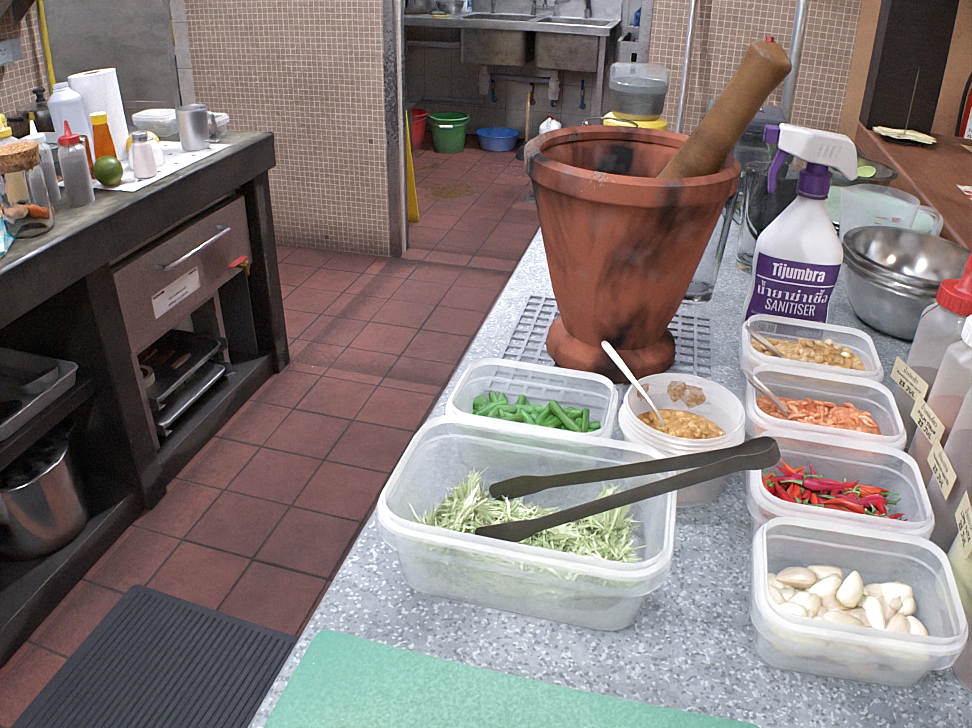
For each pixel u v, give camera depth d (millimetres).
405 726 392
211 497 1883
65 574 1554
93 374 1628
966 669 414
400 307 2850
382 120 2970
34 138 1475
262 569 1675
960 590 461
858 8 2305
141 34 2993
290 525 1806
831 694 420
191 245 1877
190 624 1520
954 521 505
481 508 544
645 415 621
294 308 2827
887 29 1457
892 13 1437
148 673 1399
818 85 2469
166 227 1683
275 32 2894
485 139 4815
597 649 454
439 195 4033
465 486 544
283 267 3162
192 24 2963
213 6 2900
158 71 3062
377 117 2969
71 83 1702
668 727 392
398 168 3080
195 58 3039
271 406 2253
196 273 1918
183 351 2124
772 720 406
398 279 3072
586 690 428
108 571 1638
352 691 410
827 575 471
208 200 1828
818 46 2405
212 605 1573
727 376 743
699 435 567
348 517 1839
